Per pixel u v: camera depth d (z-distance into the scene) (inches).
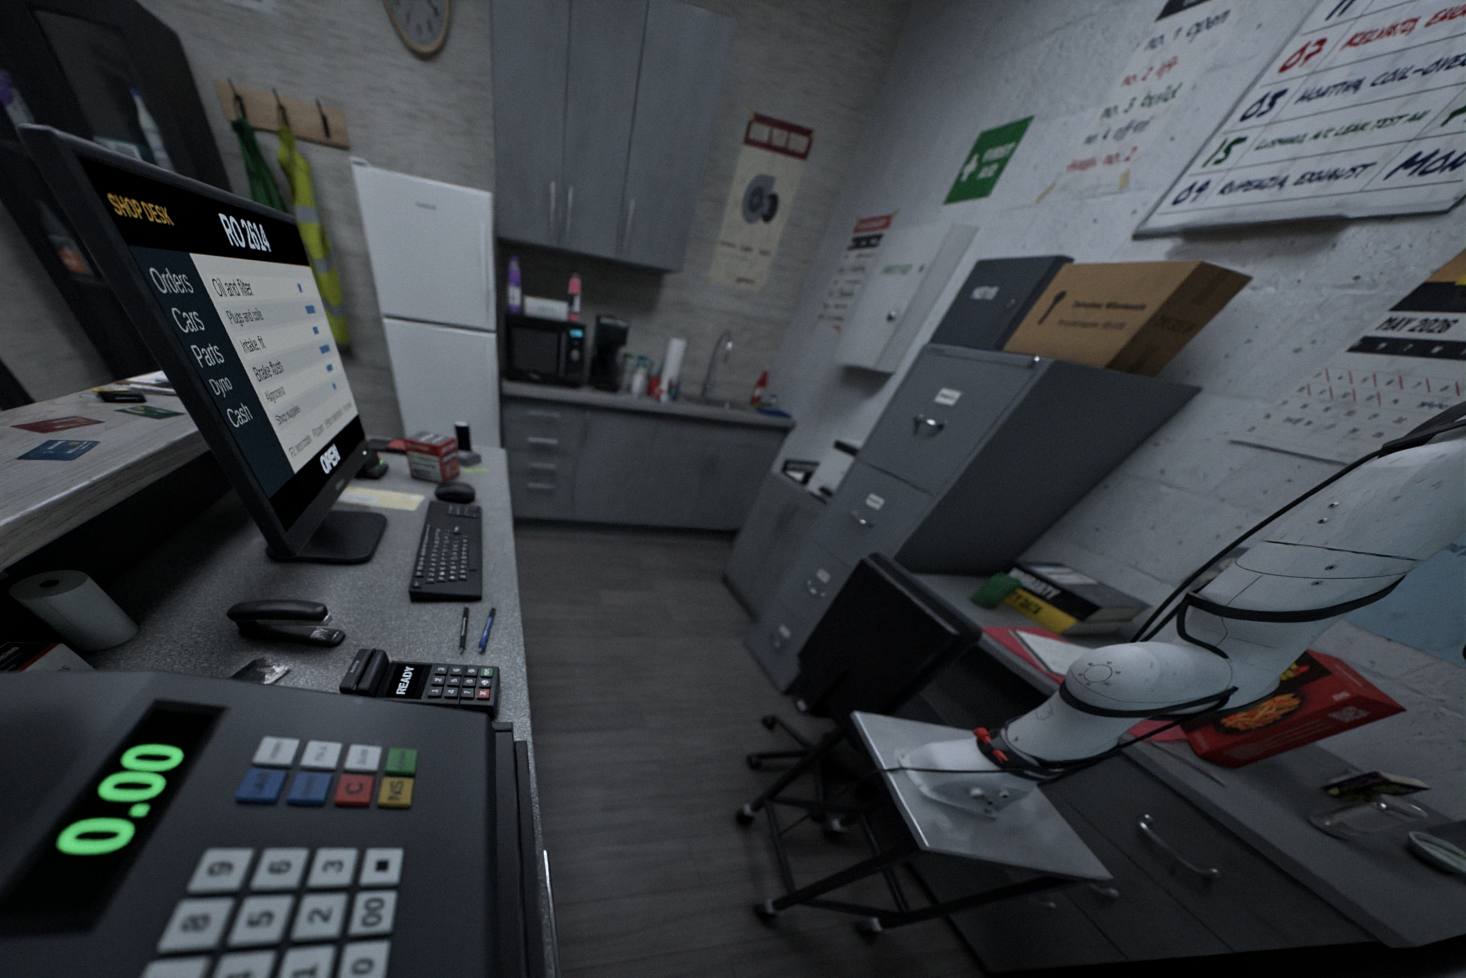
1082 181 50.08
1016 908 42.50
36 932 6.08
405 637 22.57
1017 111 55.96
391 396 100.75
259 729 9.63
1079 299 42.31
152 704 9.01
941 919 49.97
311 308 24.77
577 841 51.48
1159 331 39.42
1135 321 38.96
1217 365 41.31
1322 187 35.63
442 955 7.97
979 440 44.07
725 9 66.71
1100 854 36.26
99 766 7.83
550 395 87.21
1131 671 20.90
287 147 69.67
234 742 9.19
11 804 7.07
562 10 58.99
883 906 50.26
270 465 19.04
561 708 67.87
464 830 9.93
